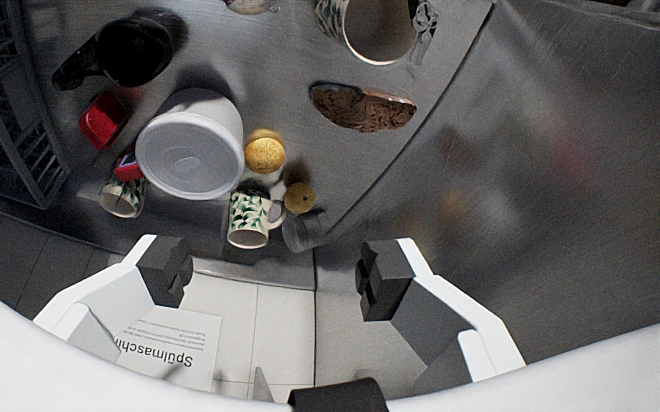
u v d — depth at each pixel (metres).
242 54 0.294
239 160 0.294
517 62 0.113
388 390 0.227
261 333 0.506
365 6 0.203
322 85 0.298
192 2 0.248
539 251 0.090
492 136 0.166
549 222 0.084
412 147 0.328
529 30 0.086
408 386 0.197
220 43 0.287
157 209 0.625
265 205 0.482
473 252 0.179
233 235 0.503
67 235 0.568
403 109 0.283
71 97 0.384
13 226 0.572
